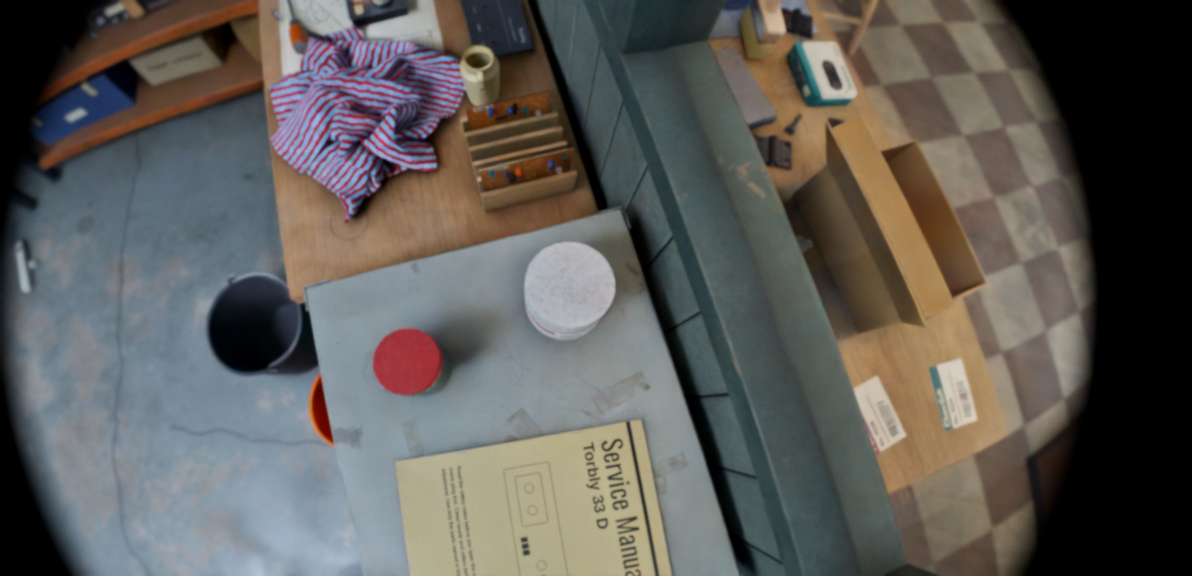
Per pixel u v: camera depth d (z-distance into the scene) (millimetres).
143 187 1652
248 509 1419
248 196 1654
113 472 1420
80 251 1588
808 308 486
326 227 751
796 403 463
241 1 1298
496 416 571
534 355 589
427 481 548
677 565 539
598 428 568
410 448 559
